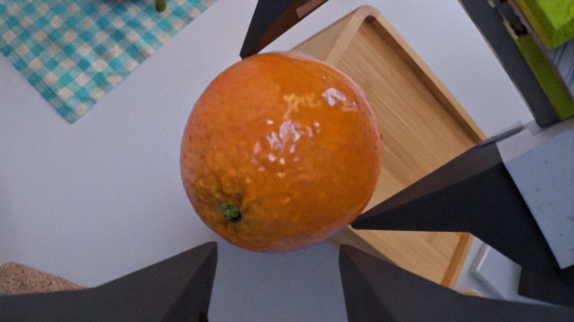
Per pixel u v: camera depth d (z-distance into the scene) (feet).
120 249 0.920
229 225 0.390
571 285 1.153
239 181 0.357
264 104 0.365
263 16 0.422
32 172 0.895
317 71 0.407
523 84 0.329
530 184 0.305
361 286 0.254
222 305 0.959
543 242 0.317
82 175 0.928
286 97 0.369
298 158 0.354
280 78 0.385
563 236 0.300
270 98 0.369
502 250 0.342
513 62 0.328
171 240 0.958
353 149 0.382
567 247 0.300
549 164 0.293
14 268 0.802
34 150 0.906
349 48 0.821
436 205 0.373
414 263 0.886
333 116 0.375
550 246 0.308
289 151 0.353
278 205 0.358
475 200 0.343
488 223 0.342
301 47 1.000
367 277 0.247
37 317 0.165
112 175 0.948
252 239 0.387
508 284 1.164
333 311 1.033
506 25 0.381
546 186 0.298
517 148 0.323
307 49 0.932
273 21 0.416
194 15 1.086
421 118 0.916
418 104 0.914
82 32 0.991
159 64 1.036
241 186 0.359
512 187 0.320
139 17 1.042
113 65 0.998
